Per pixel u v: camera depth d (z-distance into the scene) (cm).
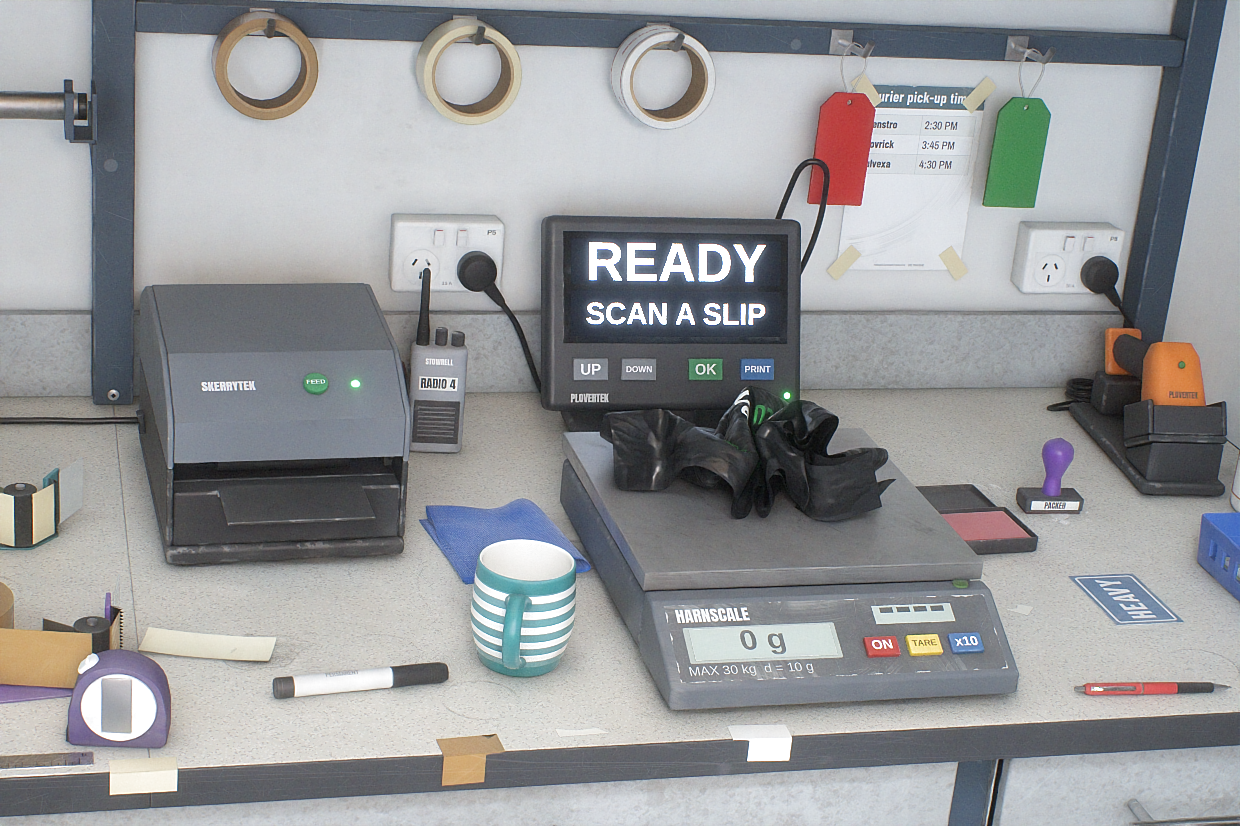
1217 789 187.8
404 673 172.4
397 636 181.0
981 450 231.8
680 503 190.7
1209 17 236.3
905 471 224.4
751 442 188.7
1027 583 201.6
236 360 189.3
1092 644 191.0
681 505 190.3
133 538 193.8
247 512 182.4
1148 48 236.2
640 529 184.8
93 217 214.4
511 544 179.0
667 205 234.2
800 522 189.1
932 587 182.6
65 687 167.2
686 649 173.1
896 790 179.2
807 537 186.3
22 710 164.6
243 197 222.3
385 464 194.8
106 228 215.0
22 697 166.0
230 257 224.4
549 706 172.3
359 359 192.4
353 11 213.3
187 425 184.1
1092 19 238.3
